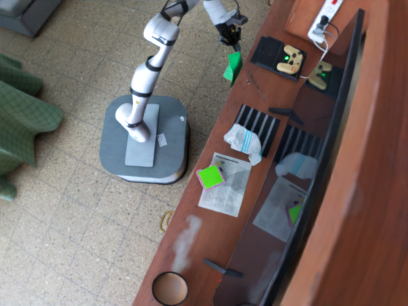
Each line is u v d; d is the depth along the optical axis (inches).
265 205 33.39
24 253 60.90
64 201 64.66
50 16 78.33
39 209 63.89
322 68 33.18
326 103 25.32
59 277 59.98
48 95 71.40
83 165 66.99
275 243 22.41
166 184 65.54
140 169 55.35
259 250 26.30
